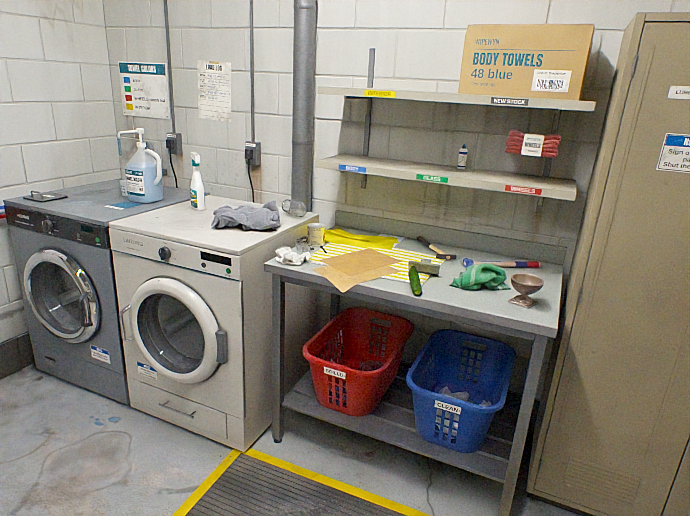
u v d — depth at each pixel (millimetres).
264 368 2205
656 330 1625
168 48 2632
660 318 1609
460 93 1841
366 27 2188
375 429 2077
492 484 2104
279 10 2340
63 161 2724
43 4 2467
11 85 2400
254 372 2129
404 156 2288
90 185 2760
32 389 2565
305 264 1970
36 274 2403
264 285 2068
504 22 1955
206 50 2569
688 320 1576
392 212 2397
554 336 1553
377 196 2405
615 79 1717
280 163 2582
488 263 1840
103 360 2419
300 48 2230
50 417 2367
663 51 1402
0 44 2320
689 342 1594
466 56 1794
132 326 2173
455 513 1951
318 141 2452
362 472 2132
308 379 2416
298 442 2289
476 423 1874
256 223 2083
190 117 2739
